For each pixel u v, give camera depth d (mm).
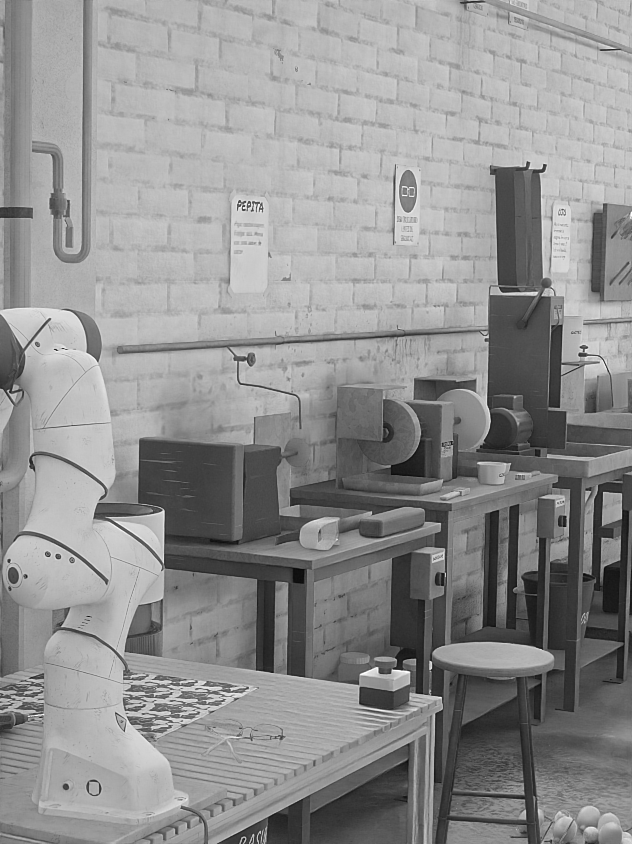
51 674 2504
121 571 2508
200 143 4955
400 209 6085
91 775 2474
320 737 2969
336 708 3162
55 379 2483
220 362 5122
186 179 4901
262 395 5351
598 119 7782
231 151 5100
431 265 6346
